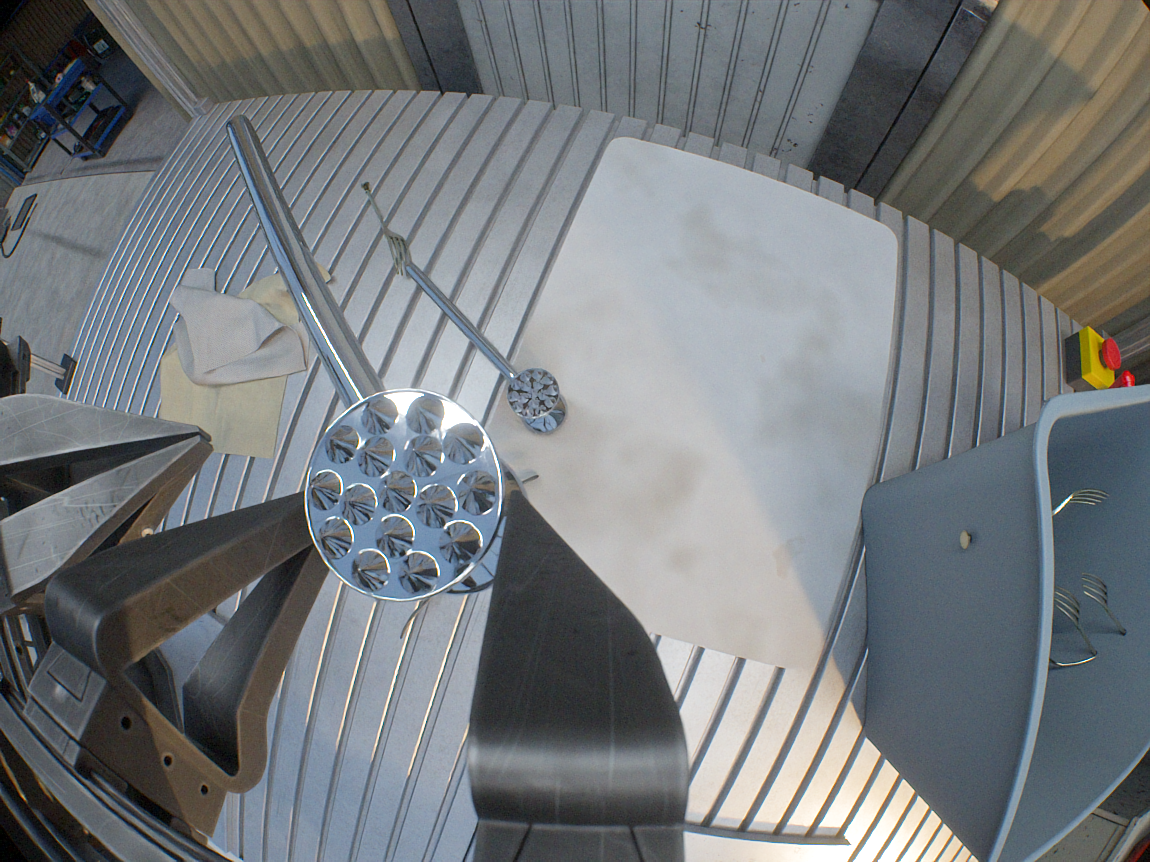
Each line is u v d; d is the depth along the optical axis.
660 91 0.677
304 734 0.395
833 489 0.414
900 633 0.318
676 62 0.607
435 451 0.092
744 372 0.440
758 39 0.507
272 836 0.363
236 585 0.070
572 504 0.426
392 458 0.092
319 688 0.416
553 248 0.480
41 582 0.059
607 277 0.465
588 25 0.581
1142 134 0.206
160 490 0.098
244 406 0.465
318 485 0.087
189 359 0.466
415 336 0.469
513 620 0.057
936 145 0.525
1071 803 0.121
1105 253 0.447
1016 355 0.429
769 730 0.376
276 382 0.469
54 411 0.074
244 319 0.470
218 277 0.508
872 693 0.360
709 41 0.545
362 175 0.519
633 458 0.430
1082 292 0.549
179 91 0.524
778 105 0.614
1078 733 0.192
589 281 0.465
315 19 0.610
